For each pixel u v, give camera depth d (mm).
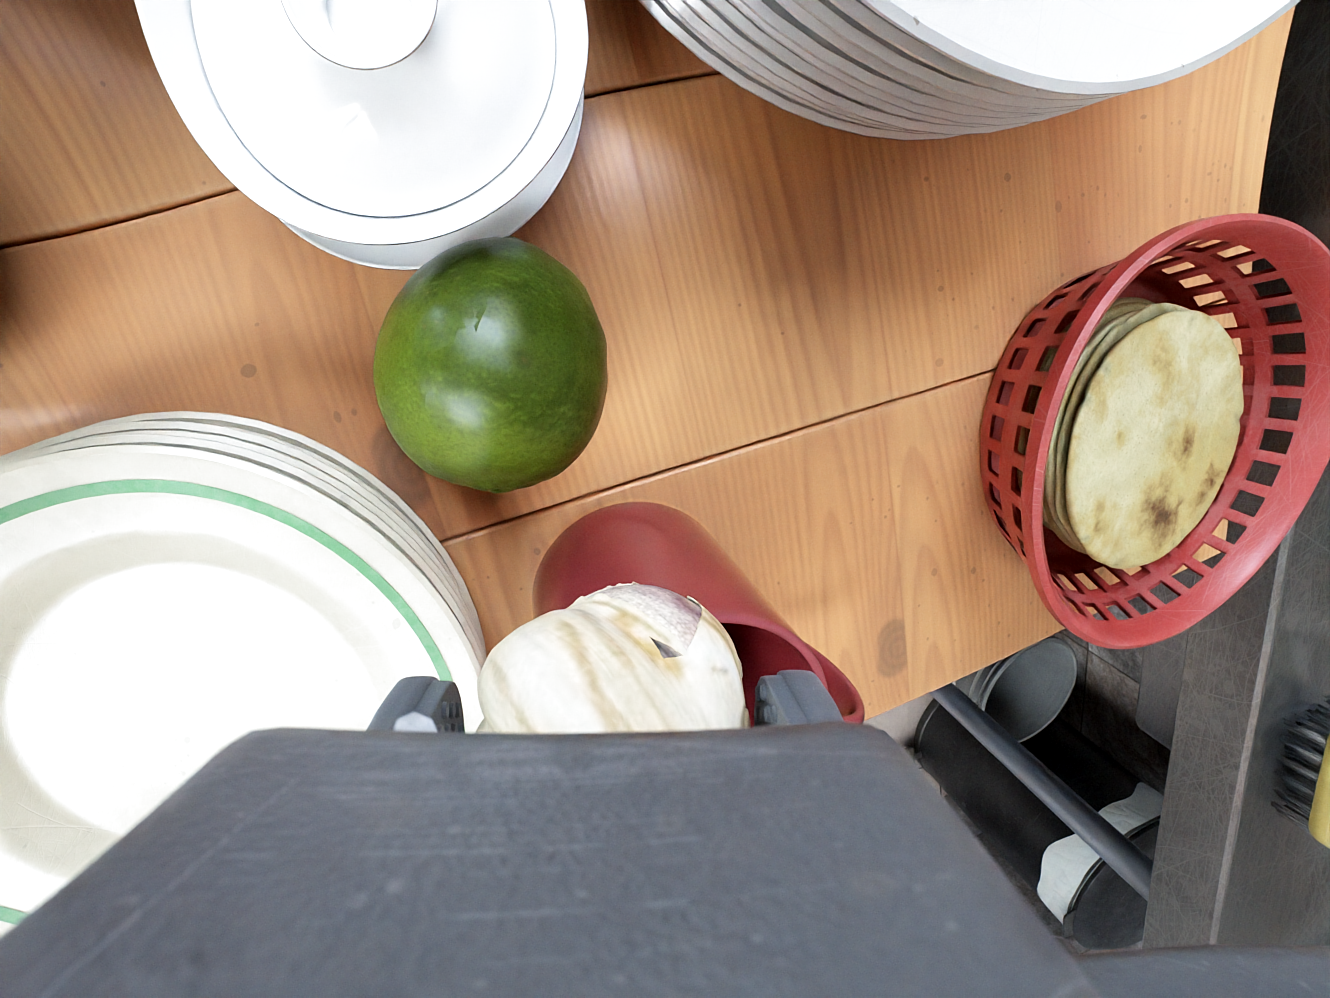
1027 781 814
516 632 109
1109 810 1122
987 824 1333
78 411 202
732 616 175
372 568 193
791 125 233
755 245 244
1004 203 263
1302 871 536
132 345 201
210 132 139
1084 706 1514
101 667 191
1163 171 278
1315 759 445
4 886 194
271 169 148
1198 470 285
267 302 208
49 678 188
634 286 238
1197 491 289
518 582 261
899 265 260
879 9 134
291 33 128
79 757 198
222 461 172
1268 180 332
